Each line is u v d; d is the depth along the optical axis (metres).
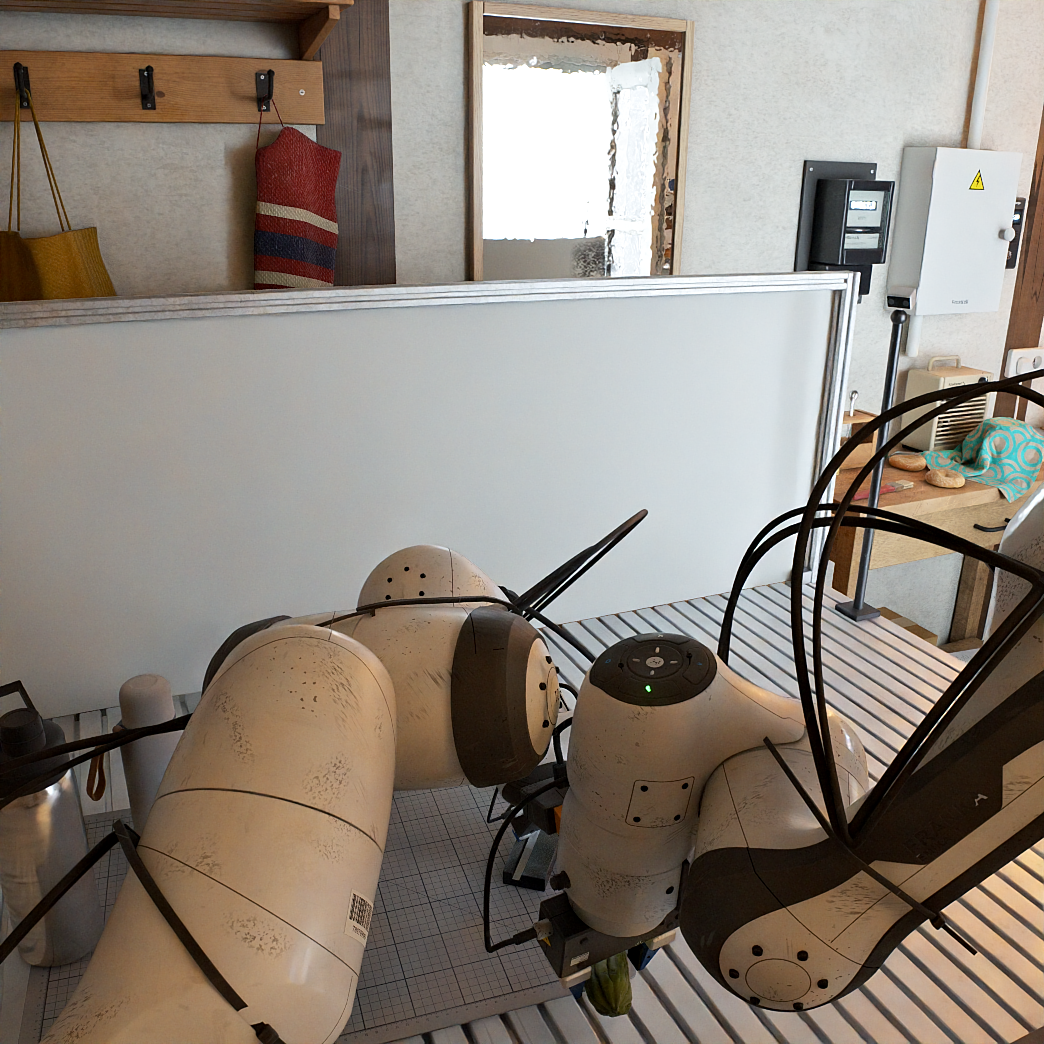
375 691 0.464
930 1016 0.925
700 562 1.823
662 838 0.556
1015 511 2.343
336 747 0.427
